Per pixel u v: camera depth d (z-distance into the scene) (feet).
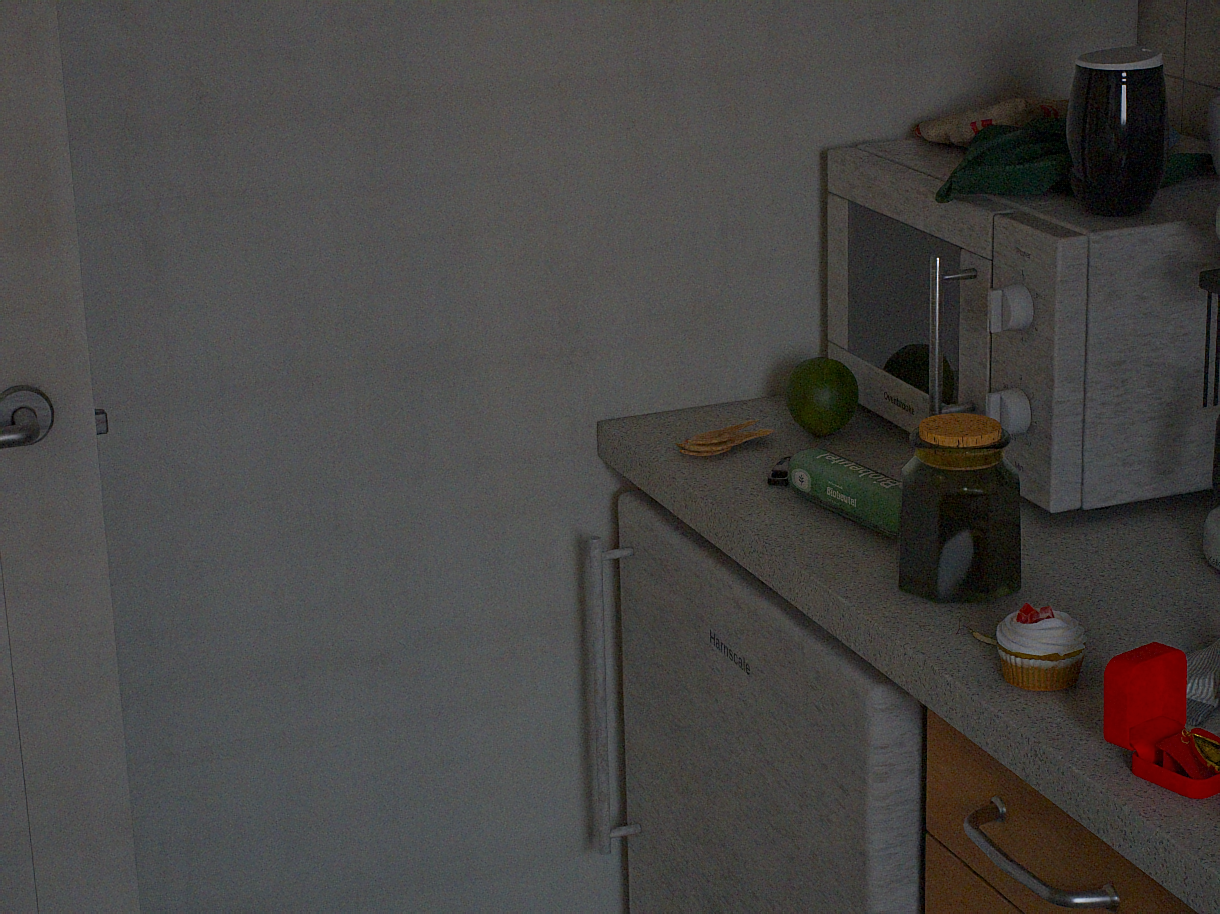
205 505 8.123
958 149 8.321
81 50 7.590
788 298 8.680
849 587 7.020
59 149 6.979
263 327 8.031
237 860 8.506
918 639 6.655
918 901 7.115
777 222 8.586
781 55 8.423
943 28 8.613
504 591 8.593
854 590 6.998
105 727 7.490
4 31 6.843
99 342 7.853
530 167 8.210
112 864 7.620
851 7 8.468
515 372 8.387
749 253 8.580
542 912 8.993
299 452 8.189
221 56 7.748
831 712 7.118
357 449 8.259
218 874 8.494
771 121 8.475
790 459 7.703
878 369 8.296
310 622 8.366
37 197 6.995
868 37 8.520
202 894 8.493
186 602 8.189
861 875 7.083
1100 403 7.343
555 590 8.662
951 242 7.722
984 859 6.660
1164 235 7.265
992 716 6.228
